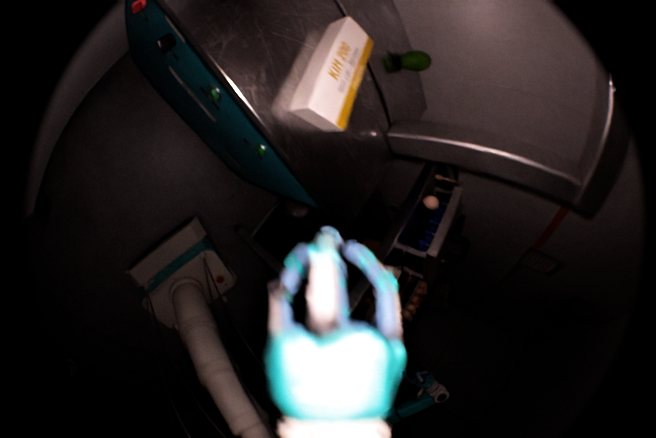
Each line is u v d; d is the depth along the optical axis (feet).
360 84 1.038
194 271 2.265
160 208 2.226
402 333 4.902
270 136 0.788
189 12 0.247
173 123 1.956
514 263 3.228
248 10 0.407
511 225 2.596
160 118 1.761
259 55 0.571
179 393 2.798
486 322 8.056
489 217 2.900
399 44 1.154
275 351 0.258
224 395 1.000
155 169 1.992
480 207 2.894
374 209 5.767
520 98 1.085
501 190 2.274
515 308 4.681
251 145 1.211
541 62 0.549
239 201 3.285
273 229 3.200
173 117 1.915
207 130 1.523
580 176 0.468
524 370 4.399
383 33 0.983
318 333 0.263
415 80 1.505
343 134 1.092
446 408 6.216
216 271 2.541
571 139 0.819
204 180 2.679
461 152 1.078
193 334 1.459
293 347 0.252
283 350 0.250
